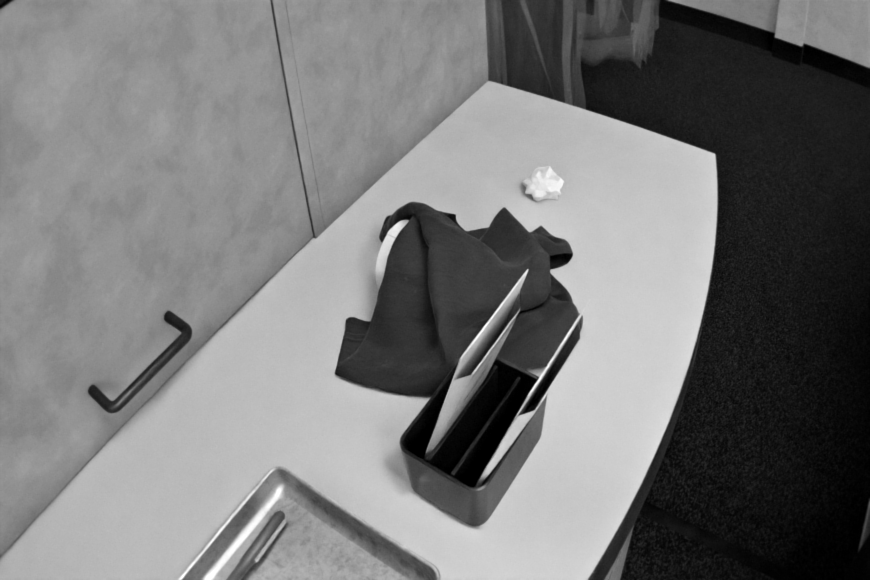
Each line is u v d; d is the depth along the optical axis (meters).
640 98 2.871
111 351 0.588
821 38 2.945
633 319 0.672
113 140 0.530
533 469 0.567
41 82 0.454
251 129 0.662
